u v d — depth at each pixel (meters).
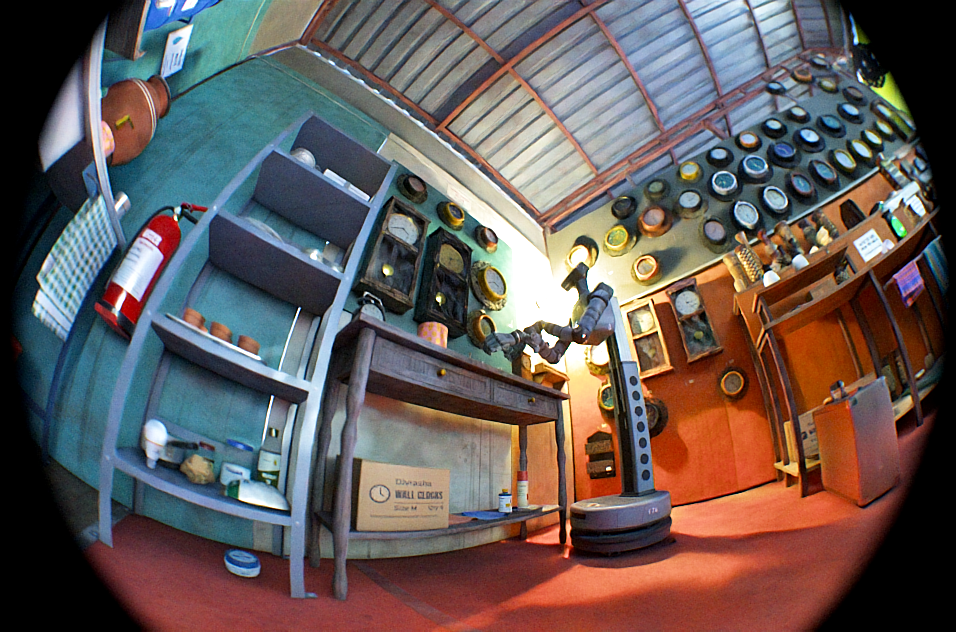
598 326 1.276
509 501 0.985
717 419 1.241
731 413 1.185
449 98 2.234
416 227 1.443
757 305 0.991
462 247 1.614
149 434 0.265
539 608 0.403
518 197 3.144
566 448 1.834
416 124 2.104
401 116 1.986
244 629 0.119
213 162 0.745
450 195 1.980
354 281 1.136
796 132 1.064
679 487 1.218
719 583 0.258
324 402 0.795
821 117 0.799
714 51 1.448
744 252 1.236
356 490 0.580
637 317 1.894
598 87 2.096
